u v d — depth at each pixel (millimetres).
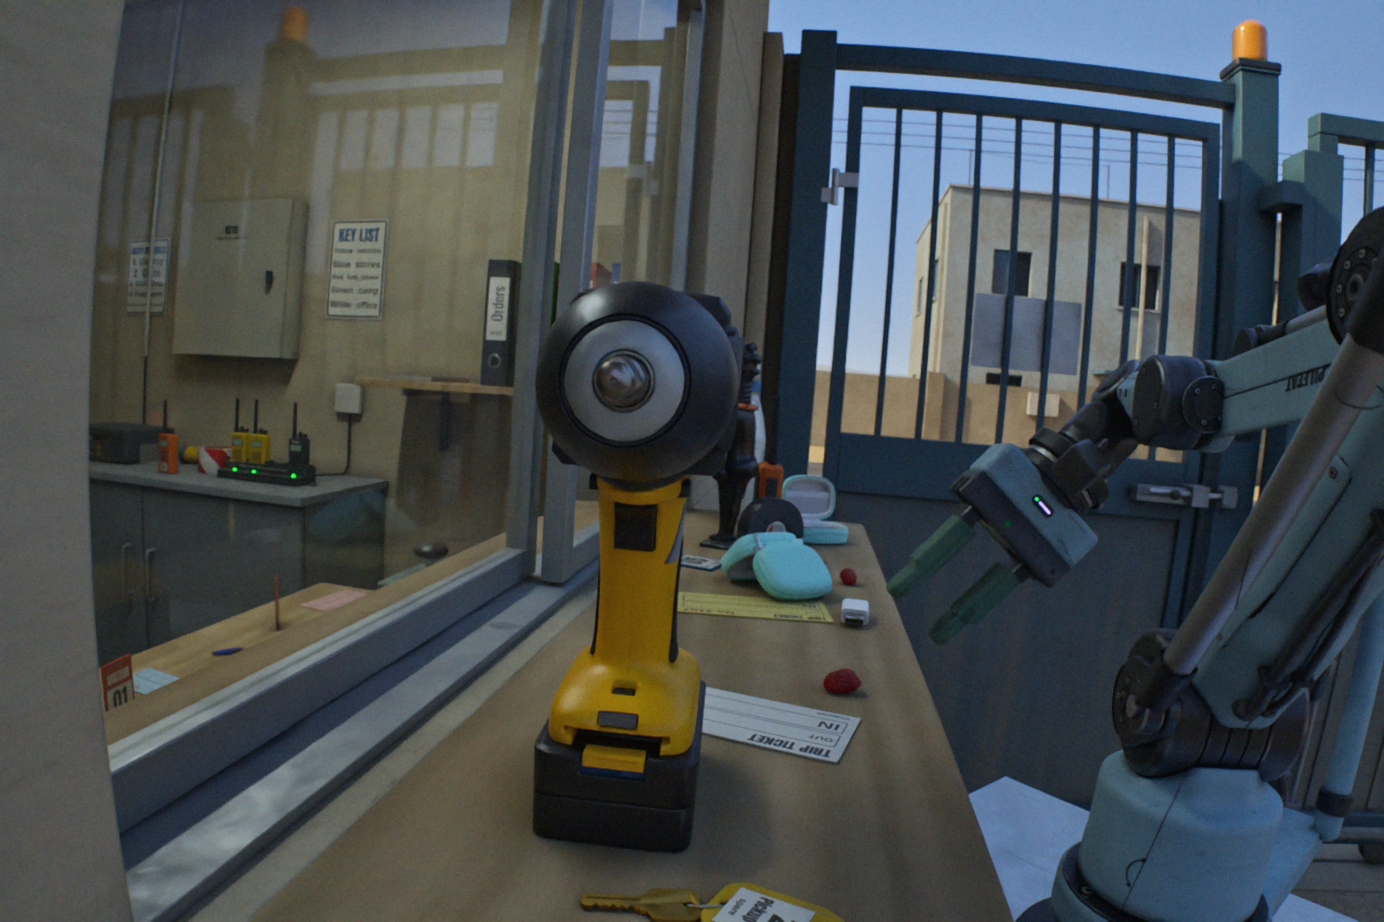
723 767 447
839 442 2193
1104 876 373
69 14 164
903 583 557
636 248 1367
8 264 160
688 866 344
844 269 2149
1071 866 410
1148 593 2096
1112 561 2107
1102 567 2113
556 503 780
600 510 382
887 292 2146
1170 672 311
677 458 309
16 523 169
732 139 1553
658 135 1343
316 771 376
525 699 524
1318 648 284
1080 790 2171
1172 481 2045
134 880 263
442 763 421
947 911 313
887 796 419
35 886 172
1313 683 293
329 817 349
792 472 2190
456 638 607
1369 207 1772
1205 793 345
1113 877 367
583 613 736
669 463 309
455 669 542
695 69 1293
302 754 391
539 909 303
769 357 2275
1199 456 2025
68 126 171
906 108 2103
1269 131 1873
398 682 507
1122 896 361
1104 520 2102
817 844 368
